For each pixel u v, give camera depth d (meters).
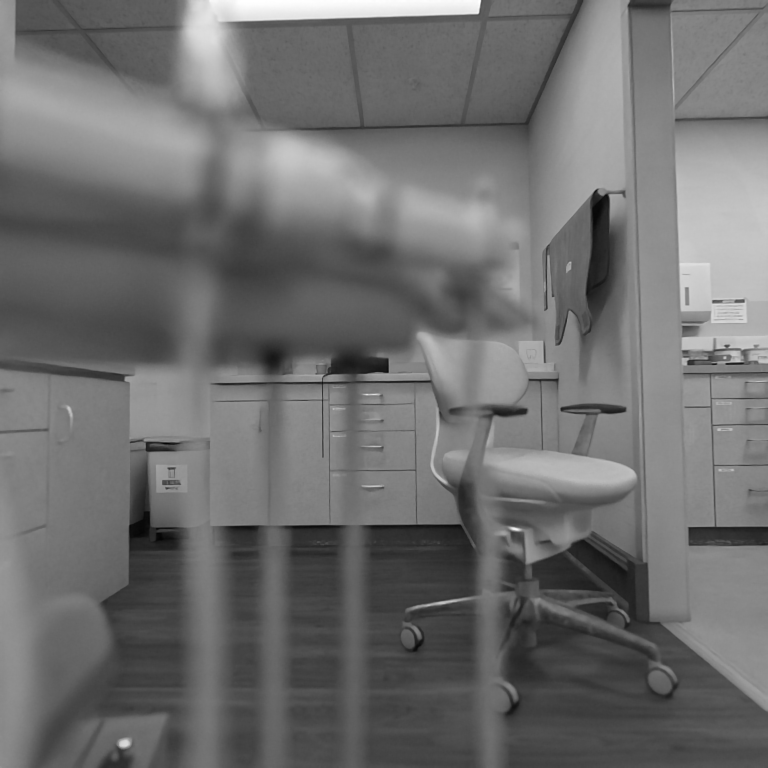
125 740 0.918
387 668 1.571
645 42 1.965
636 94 1.958
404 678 1.512
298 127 3.576
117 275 0.275
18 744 0.187
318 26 2.637
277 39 2.726
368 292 0.369
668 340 1.921
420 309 0.416
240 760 1.164
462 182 3.562
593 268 2.214
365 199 0.289
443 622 1.905
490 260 0.349
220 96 0.246
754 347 3.440
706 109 3.414
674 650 1.666
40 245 0.255
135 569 2.592
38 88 0.201
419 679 1.505
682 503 1.899
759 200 3.505
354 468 0.389
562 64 2.803
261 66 2.939
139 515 3.338
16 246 0.250
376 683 1.486
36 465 1.512
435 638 1.773
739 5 2.531
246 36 2.702
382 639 1.770
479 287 0.358
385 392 2.982
